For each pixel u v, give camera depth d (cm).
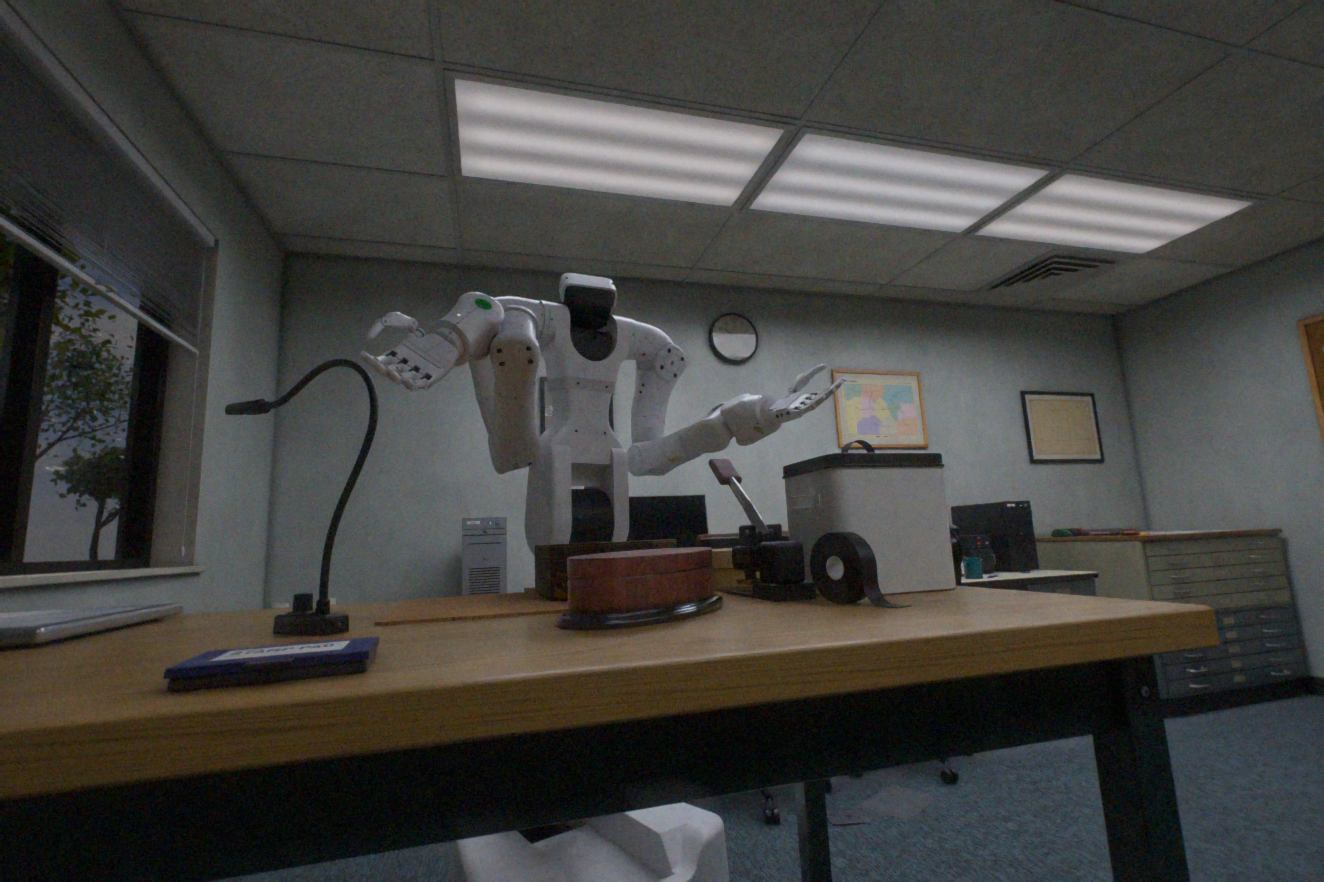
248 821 38.1
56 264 146.1
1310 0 176.6
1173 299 402.3
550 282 330.6
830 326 374.4
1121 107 218.9
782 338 363.8
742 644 47.9
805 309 371.5
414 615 76.5
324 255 300.3
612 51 183.9
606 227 286.3
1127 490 417.3
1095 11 176.7
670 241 302.4
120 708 35.7
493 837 129.6
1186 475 394.6
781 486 347.6
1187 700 310.8
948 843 193.3
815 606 70.9
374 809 40.0
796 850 193.1
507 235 289.6
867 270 346.0
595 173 242.9
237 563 242.0
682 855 126.8
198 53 178.1
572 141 223.0
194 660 42.1
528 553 304.1
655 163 238.2
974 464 386.4
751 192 261.9
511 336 101.7
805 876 113.6
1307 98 218.5
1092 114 222.0
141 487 202.6
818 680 45.5
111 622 76.2
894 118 219.5
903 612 62.4
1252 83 209.6
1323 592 329.5
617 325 144.9
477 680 39.5
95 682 44.0
